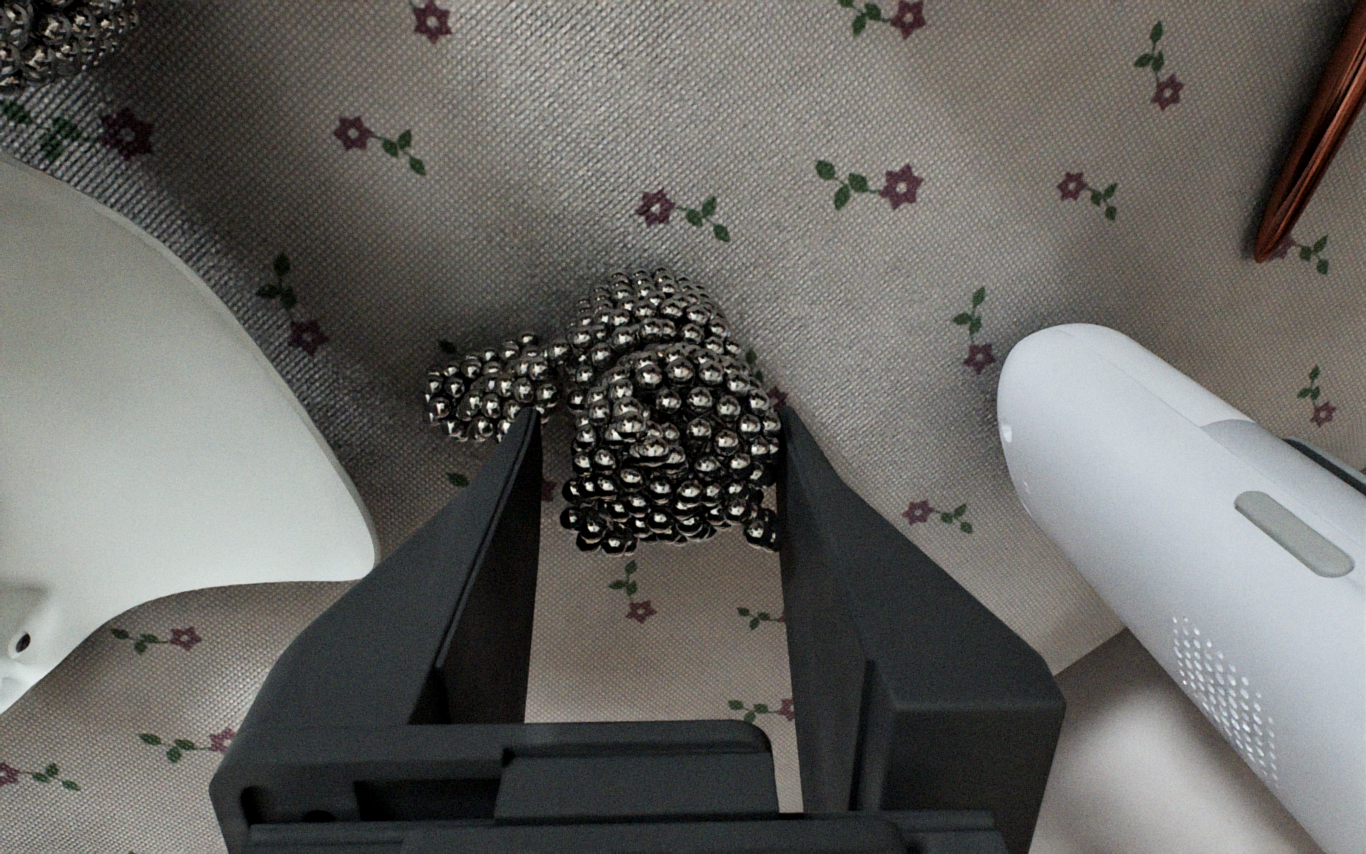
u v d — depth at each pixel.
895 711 0.106
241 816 0.101
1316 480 0.149
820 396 0.227
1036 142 0.205
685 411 0.201
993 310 0.223
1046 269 0.220
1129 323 0.230
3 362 0.184
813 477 0.150
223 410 0.183
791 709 0.277
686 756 0.101
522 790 0.097
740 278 0.209
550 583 0.240
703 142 0.193
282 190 0.185
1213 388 0.245
